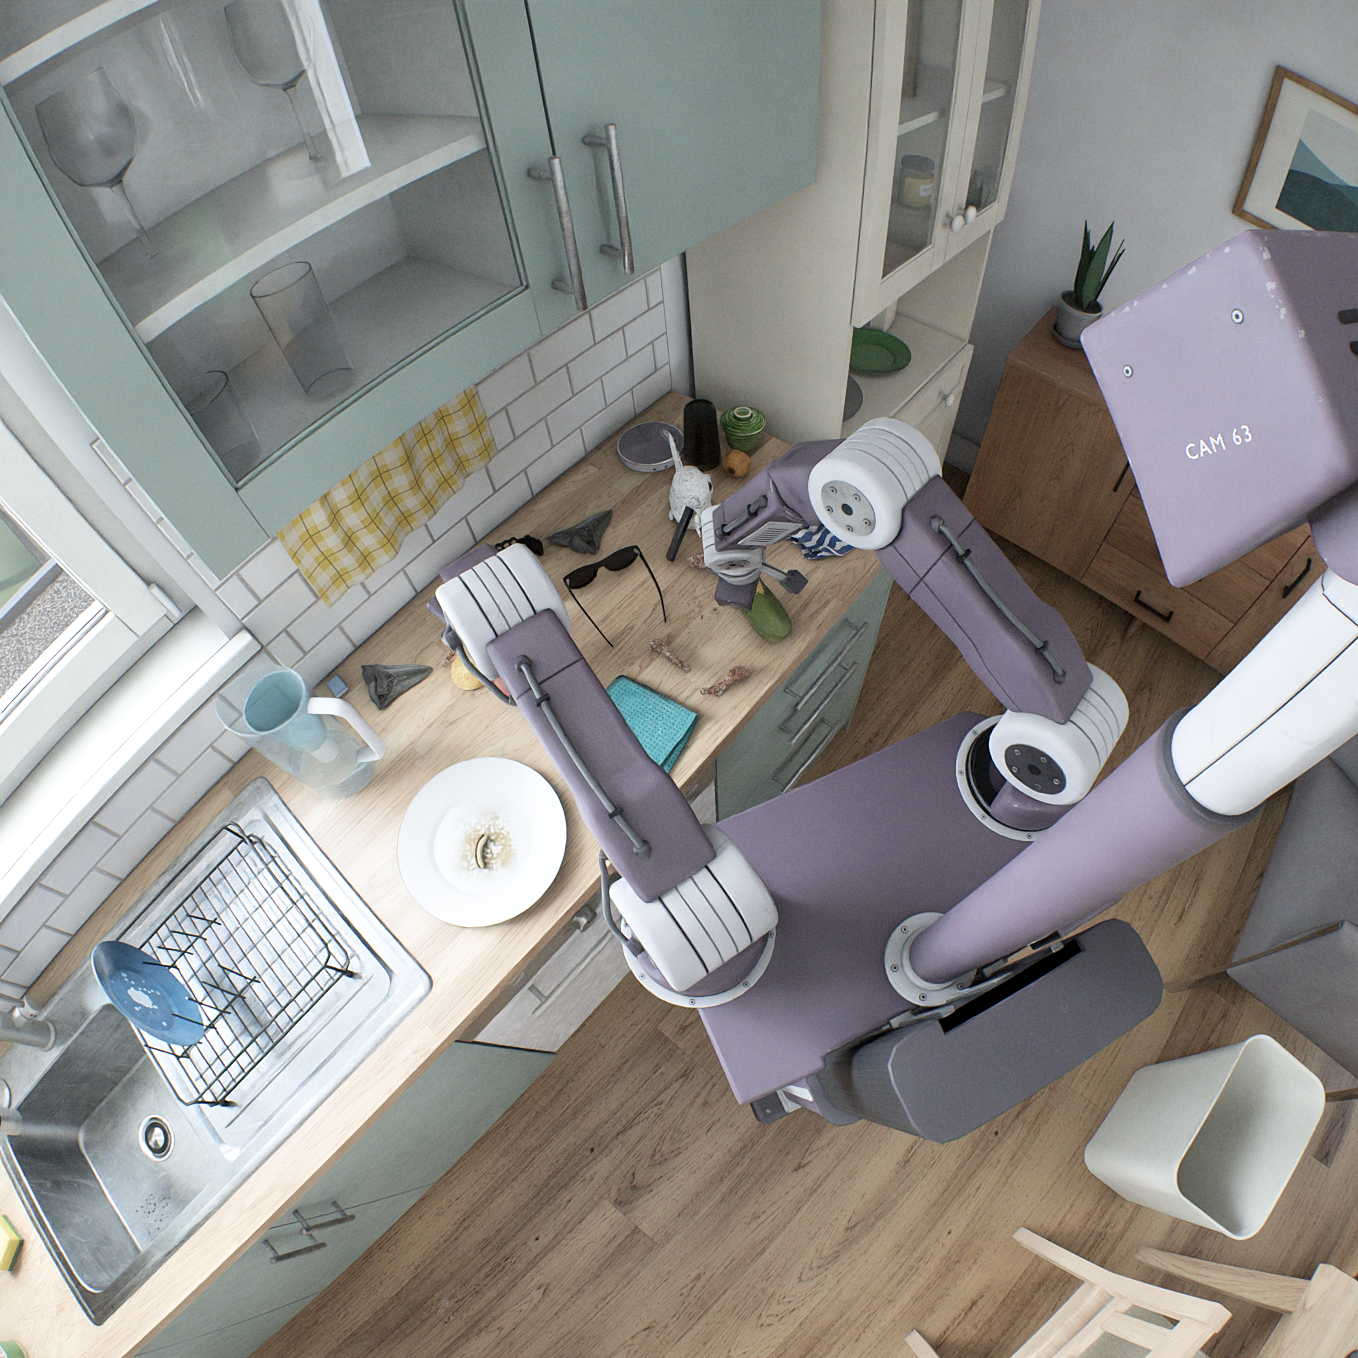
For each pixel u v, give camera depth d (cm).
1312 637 15.6
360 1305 134.7
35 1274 66.4
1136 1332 71.6
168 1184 91.6
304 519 90.7
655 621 119.0
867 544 57.8
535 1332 131.4
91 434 66.0
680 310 136.5
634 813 51.7
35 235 29.9
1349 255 11.1
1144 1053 150.0
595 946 111.4
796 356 126.3
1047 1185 137.8
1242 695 18.9
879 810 69.7
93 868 96.0
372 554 103.9
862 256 100.4
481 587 54.0
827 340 118.4
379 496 99.0
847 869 67.1
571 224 59.9
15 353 53.2
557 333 115.5
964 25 78.2
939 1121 42.2
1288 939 112.3
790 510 64.5
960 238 122.2
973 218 113.1
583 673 54.1
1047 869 33.2
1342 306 11.0
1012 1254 130.4
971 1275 129.4
